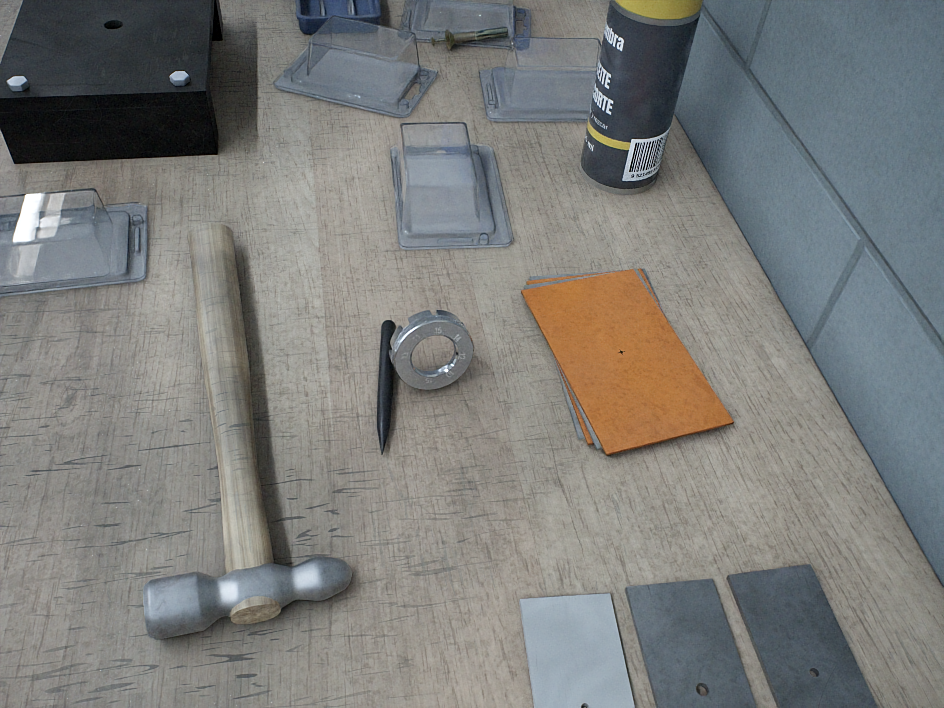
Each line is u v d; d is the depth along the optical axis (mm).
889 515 526
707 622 468
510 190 718
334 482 518
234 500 480
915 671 461
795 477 541
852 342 565
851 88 544
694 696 441
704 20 737
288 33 867
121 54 710
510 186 722
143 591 435
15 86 662
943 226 473
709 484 533
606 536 505
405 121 776
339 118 773
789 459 550
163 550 482
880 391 540
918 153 488
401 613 465
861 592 490
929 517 505
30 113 671
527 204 707
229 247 621
